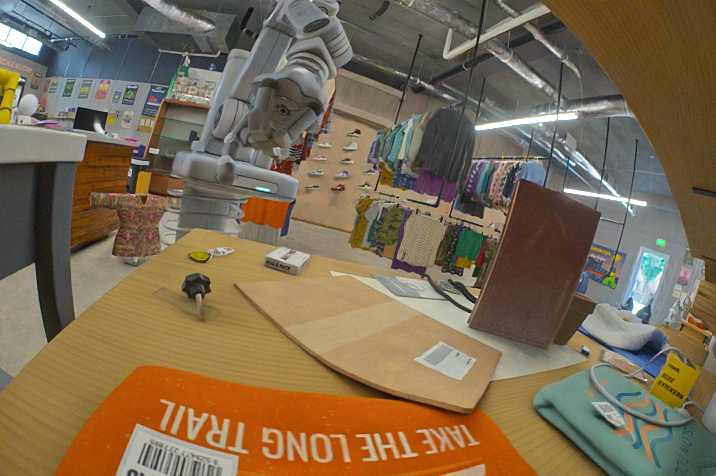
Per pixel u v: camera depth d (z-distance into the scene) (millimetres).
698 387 214
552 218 337
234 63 672
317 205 6052
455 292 557
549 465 124
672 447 82
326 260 548
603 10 108
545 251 345
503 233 375
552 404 185
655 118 183
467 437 132
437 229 2651
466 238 3961
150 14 3040
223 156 286
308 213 6049
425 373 223
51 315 160
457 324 389
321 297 348
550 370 287
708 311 406
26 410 53
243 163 638
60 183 149
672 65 96
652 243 5068
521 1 2068
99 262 1462
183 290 236
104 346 133
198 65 5732
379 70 5714
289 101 284
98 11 3019
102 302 174
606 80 2515
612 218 6707
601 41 145
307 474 95
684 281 3751
